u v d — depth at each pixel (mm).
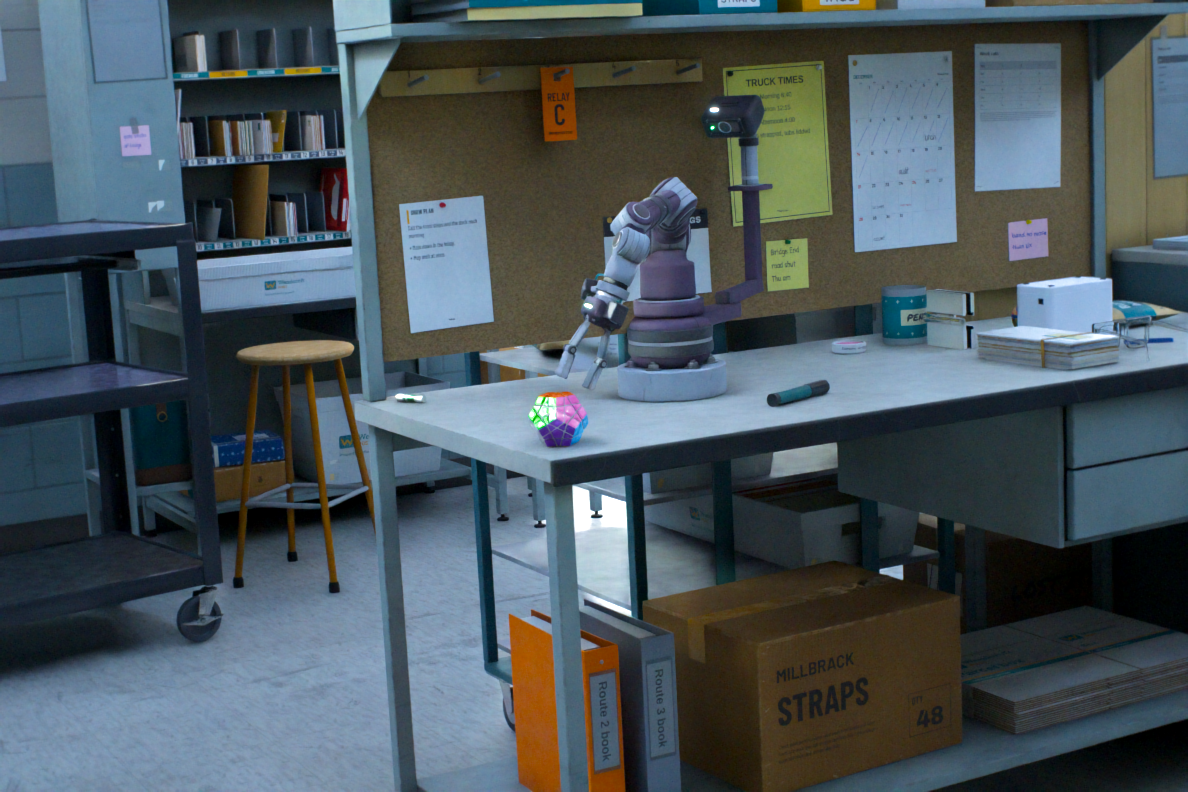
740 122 3148
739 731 3078
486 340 3178
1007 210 3697
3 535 5863
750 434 2651
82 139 5189
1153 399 3059
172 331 5555
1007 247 3708
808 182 3457
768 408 2830
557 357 3823
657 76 3266
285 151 6061
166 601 5250
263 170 5831
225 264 5798
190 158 5779
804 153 3446
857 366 3200
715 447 2625
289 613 5064
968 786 3590
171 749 4022
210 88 6013
